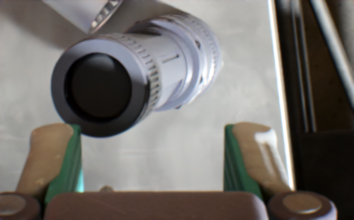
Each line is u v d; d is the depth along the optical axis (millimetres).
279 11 767
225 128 240
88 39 258
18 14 385
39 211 197
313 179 759
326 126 1187
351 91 589
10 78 387
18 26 385
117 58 256
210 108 365
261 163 216
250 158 219
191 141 367
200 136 366
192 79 323
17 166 387
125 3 373
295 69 764
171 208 125
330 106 1185
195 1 365
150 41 287
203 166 366
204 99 365
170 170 369
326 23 592
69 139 233
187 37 324
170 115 369
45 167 215
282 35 766
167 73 284
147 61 263
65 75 260
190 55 321
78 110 264
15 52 386
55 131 235
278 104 358
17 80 386
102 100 261
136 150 373
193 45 323
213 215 123
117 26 374
